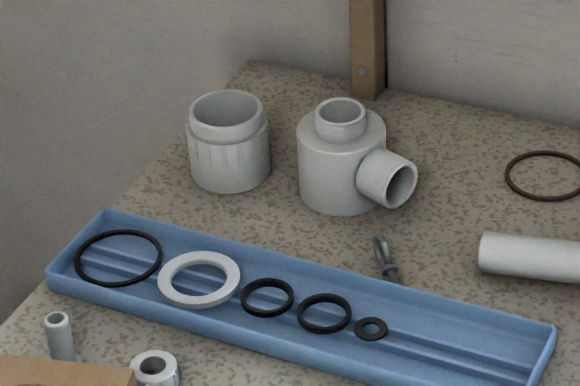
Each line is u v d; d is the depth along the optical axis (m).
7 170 1.643
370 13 1.249
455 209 1.168
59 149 1.583
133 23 1.427
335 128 1.135
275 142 1.258
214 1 1.366
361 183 1.138
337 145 1.140
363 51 1.276
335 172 1.142
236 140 1.173
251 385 1.017
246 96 1.207
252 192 1.201
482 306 1.072
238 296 1.090
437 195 1.185
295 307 1.073
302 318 1.047
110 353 1.050
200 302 1.068
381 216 1.166
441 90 1.308
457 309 1.051
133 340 1.060
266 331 1.057
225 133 1.167
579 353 1.026
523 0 1.216
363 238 1.144
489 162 1.218
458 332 1.046
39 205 1.653
